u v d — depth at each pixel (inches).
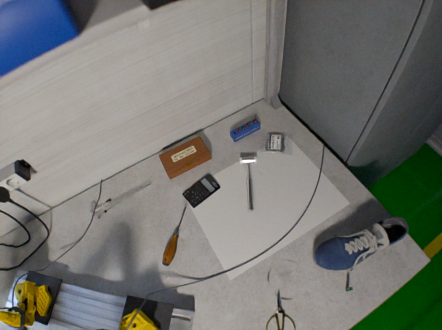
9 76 10.25
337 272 26.27
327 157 34.04
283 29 32.93
